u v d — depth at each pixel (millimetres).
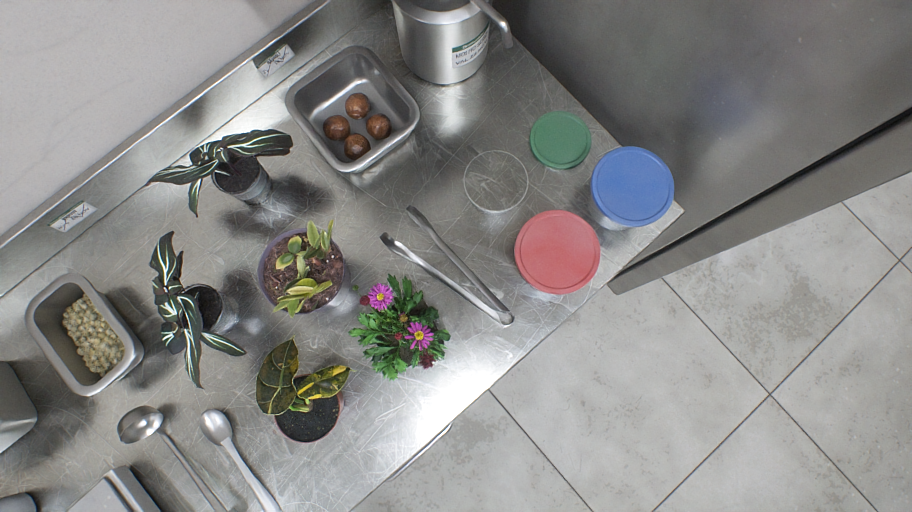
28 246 747
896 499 1534
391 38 875
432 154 834
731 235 842
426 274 796
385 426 752
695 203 860
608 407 1588
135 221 812
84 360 747
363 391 762
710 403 1590
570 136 833
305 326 780
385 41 873
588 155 834
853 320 1640
